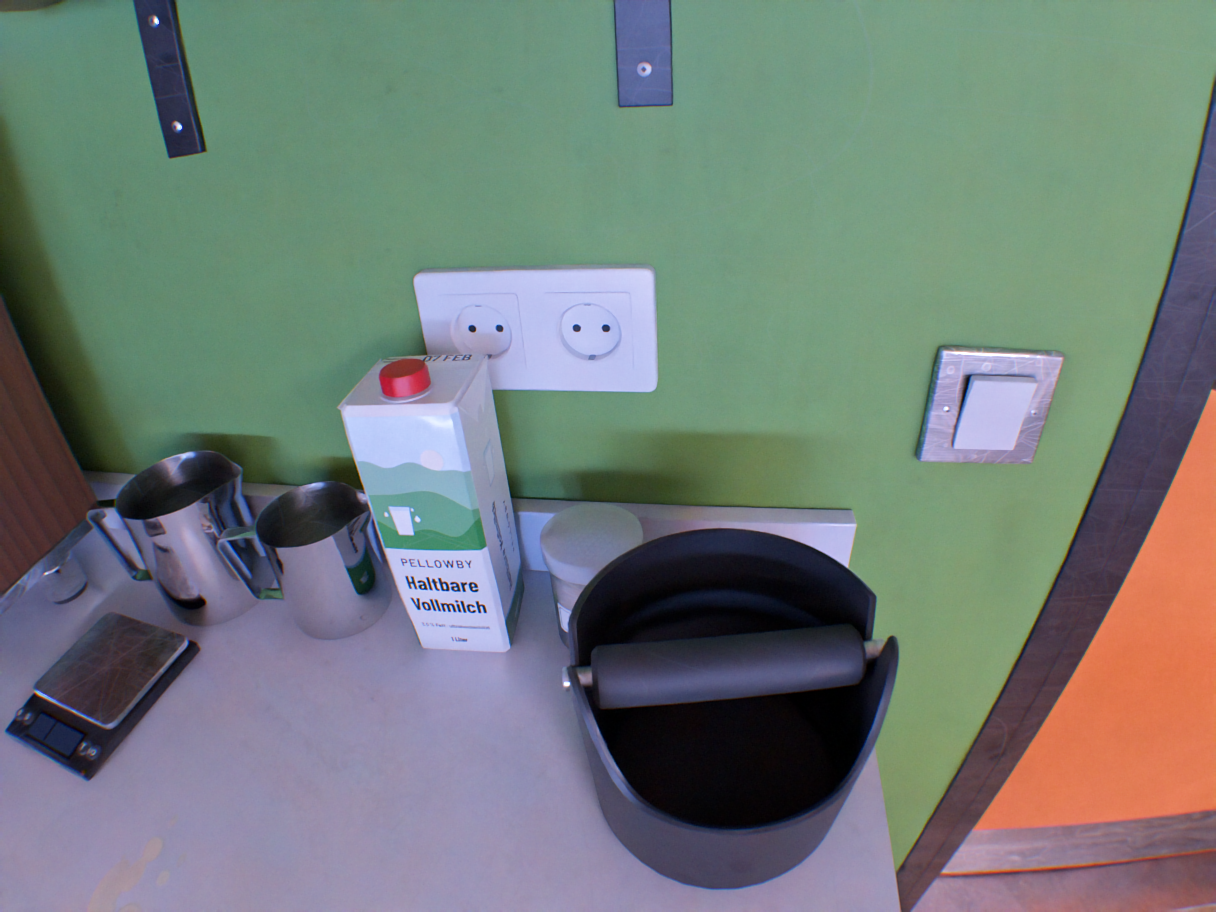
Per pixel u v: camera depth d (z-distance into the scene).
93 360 0.480
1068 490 0.432
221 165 0.380
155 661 0.400
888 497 0.454
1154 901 0.885
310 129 0.363
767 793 0.325
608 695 0.280
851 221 0.357
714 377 0.422
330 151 0.369
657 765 0.344
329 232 0.398
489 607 0.408
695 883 0.286
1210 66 0.275
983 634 0.517
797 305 0.389
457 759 0.363
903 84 0.314
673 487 0.472
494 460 0.402
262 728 0.378
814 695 0.359
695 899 0.288
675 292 0.394
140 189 0.394
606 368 0.414
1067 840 0.912
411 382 0.336
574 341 0.418
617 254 0.386
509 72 0.336
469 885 0.296
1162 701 0.703
